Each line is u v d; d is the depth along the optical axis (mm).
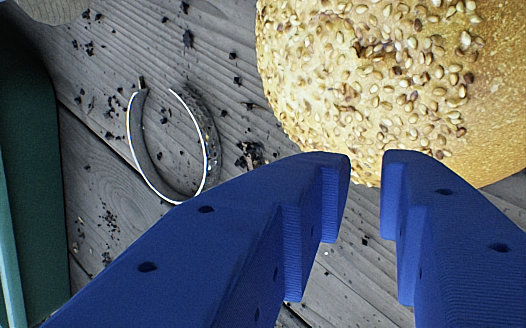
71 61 284
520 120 91
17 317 356
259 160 183
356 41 96
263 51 118
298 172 60
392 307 157
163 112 224
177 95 199
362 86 97
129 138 240
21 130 304
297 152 169
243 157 189
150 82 227
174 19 200
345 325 175
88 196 322
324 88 104
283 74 112
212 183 206
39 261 363
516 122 91
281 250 56
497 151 96
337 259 169
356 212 157
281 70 113
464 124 92
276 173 60
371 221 153
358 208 156
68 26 274
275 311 57
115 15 233
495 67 86
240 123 187
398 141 99
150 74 225
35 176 327
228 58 182
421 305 52
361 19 94
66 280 394
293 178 58
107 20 240
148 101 233
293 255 57
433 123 94
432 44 87
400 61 92
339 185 63
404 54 90
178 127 220
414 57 89
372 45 96
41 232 352
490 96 89
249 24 169
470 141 94
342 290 171
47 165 330
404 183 58
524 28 84
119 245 307
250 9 167
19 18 326
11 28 342
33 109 304
